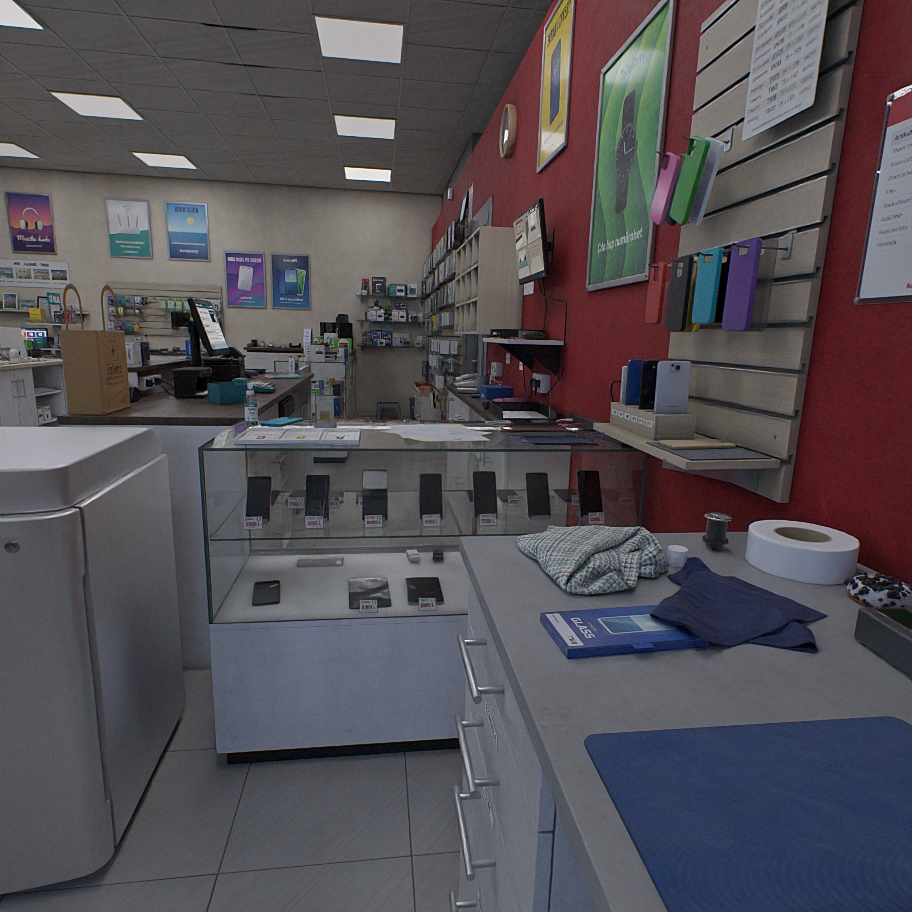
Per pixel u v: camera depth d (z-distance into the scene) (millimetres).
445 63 4478
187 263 8400
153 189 8156
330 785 1713
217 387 2427
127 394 2255
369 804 1649
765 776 503
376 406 9161
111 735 1416
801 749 537
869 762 524
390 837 1544
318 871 1441
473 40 4119
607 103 2098
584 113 2348
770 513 1240
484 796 949
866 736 558
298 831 1554
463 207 5456
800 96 1081
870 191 992
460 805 958
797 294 1132
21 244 8078
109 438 1533
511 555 998
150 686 1669
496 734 848
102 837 1386
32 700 1258
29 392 5274
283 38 4174
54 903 1347
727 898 392
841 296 1052
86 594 1318
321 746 1779
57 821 1325
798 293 1130
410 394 9192
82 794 1334
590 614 765
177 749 1841
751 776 502
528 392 3210
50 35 4249
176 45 4331
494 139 4134
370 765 1796
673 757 522
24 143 6835
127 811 1510
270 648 1694
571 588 844
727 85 1358
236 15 3890
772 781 497
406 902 1369
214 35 4164
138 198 8154
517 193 3460
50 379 5839
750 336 1274
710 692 625
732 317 1179
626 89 1939
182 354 8150
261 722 1737
